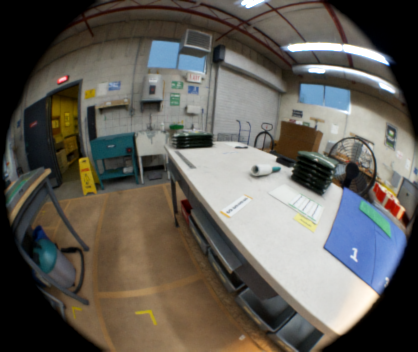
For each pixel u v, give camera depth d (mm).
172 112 2239
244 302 399
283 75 3048
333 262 139
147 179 2167
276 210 323
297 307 91
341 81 1446
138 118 1961
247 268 243
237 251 274
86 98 1214
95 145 1339
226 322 437
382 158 944
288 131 1092
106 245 844
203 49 1306
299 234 236
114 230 1045
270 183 476
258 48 2071
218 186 426
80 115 1274
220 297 524
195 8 792
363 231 169
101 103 1401
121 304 401
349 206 300
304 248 197
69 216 924
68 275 273
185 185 586
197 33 1095
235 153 844
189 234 996
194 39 1145
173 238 1137
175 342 241
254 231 254
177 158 654
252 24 1176
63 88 749
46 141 865
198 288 702
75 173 1963
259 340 202
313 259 165
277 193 404
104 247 815
